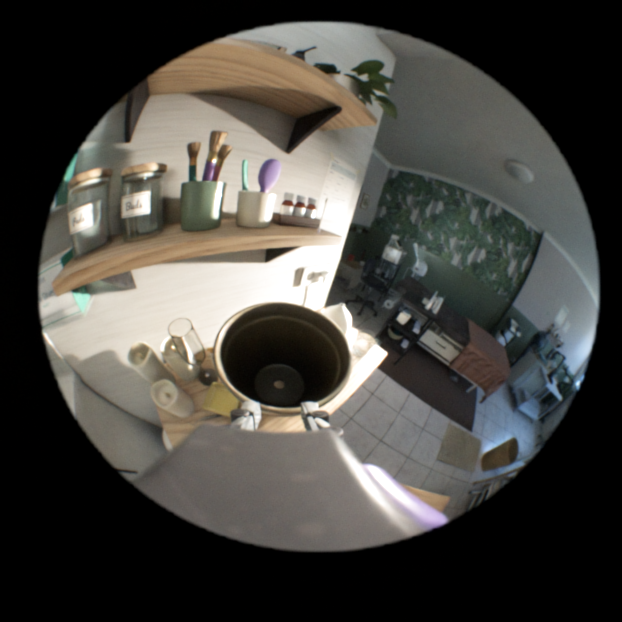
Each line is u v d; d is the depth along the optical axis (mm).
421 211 2324
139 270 185
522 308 1163
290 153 280
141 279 195
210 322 387
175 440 123
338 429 61
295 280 557
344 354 284
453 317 1453
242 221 226
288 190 345
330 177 399
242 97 110
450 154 1015
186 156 146
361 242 3033
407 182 2303
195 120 102
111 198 73
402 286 1602
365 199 2519
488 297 1744
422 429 784
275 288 509
